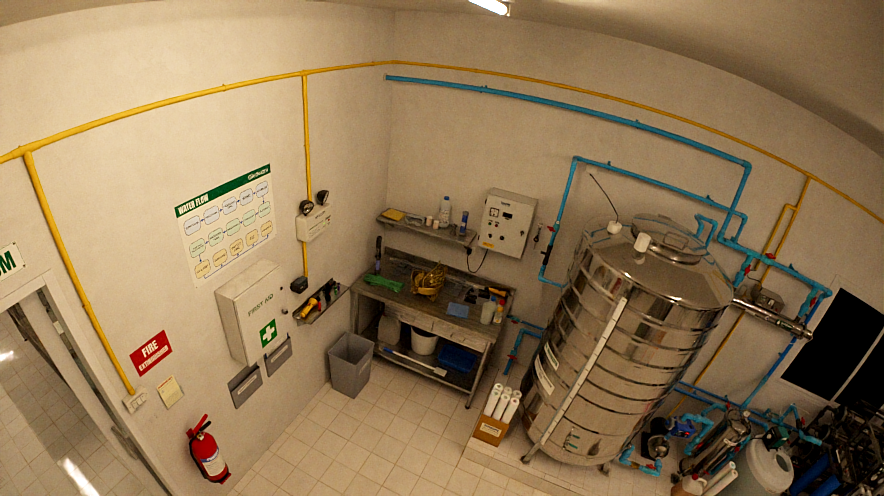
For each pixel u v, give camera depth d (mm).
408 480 2696
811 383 1759
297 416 3158
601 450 2153
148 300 1535
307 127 1990
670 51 1508
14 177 910
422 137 2753
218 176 1633
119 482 2602
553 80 2039
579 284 1914
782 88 937
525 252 2797
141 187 1324
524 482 2608
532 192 2524
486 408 2583
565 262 2651
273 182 1963
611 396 1882
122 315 1441
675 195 1954
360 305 3522
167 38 1154
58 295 1165
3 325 4013
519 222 2534
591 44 1787
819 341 1625
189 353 1854
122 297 1415
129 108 1156
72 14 842
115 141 1163
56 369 3200
